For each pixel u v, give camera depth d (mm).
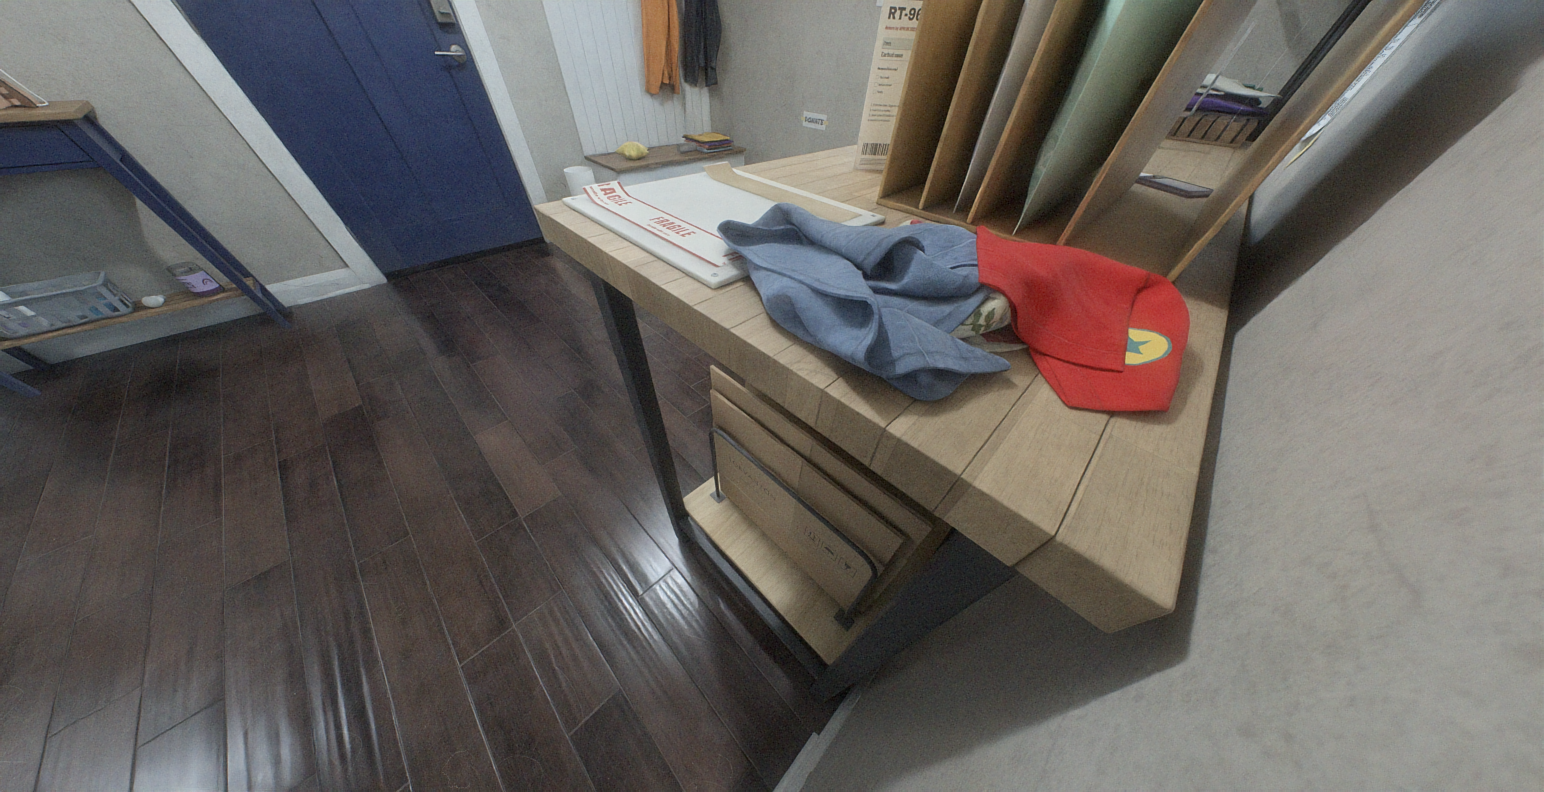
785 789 704
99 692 797
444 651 874
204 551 1011
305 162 1678
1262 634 126
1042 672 228
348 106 1684
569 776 737
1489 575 88
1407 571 102
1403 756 81
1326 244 280
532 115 2134
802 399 244
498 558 1030
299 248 1798
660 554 1056
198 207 1552
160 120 1400
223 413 1357
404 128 1828
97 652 846
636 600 969
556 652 881
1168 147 892
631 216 398
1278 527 149
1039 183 369
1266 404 211
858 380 231
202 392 1426
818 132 2561
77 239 1411
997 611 376
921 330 222
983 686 288
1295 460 164
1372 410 147
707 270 316
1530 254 133
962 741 259
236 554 1009
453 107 1911
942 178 442
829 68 2306
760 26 2476
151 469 1182
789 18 2324
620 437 1353
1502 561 88
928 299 260
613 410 1447
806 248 332
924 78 410
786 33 2382
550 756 756
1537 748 68
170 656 846
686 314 298
